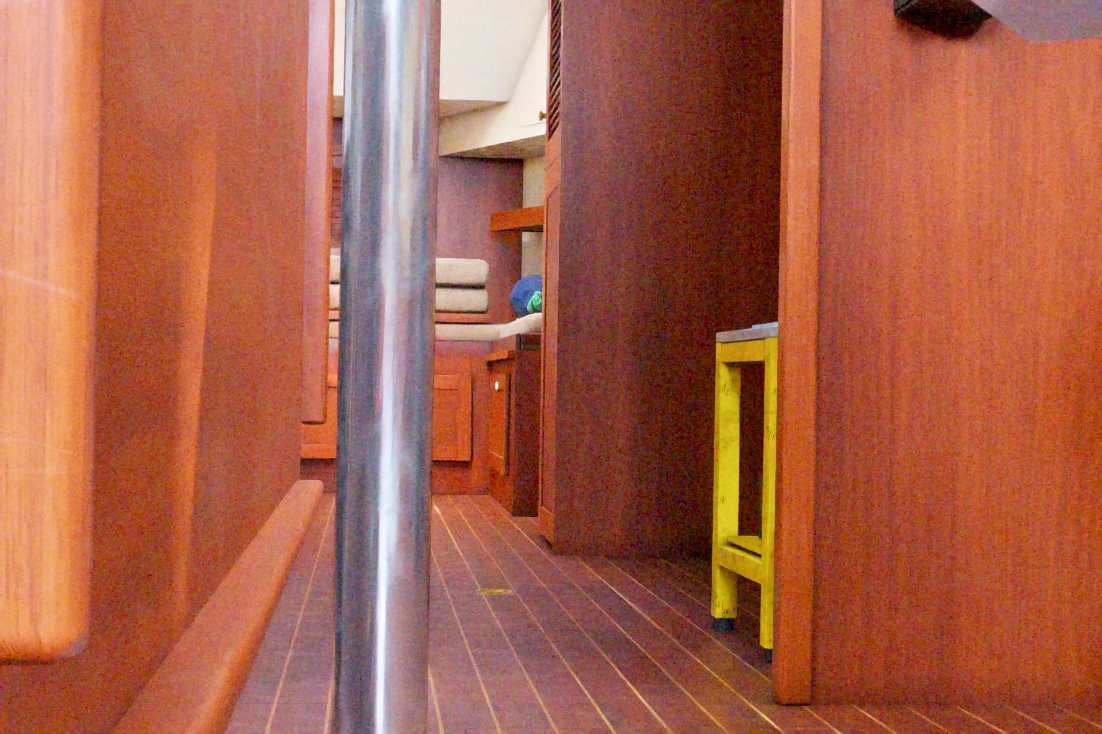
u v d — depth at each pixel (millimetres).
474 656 2533
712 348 4117
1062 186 2235
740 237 4126
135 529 366
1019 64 2231
